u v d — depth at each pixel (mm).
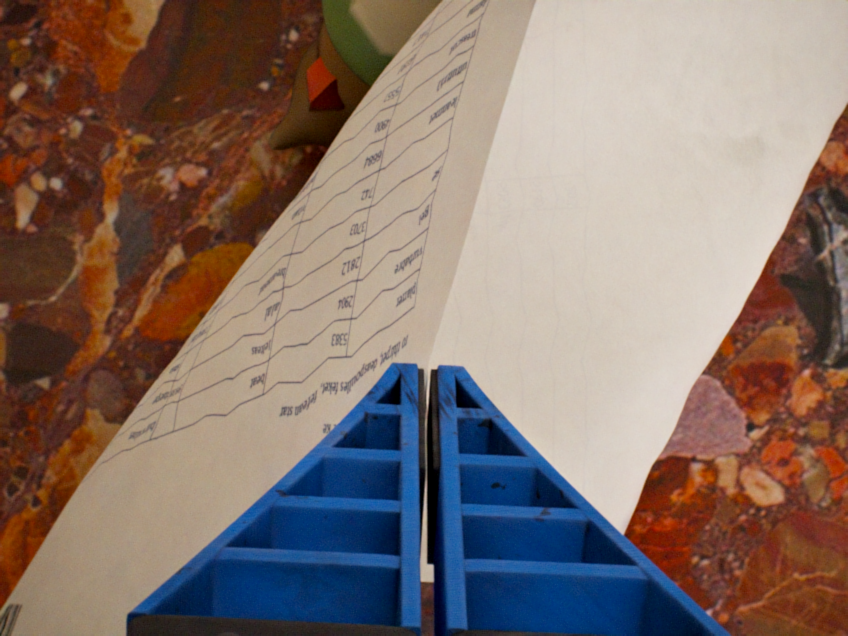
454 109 381
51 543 466
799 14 481
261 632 264
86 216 528
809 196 521
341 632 265
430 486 314
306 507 294
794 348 520
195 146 527
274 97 527
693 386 521
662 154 482
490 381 499
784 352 520
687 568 519
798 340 520
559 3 460
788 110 485
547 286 491
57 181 528
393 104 410
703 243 488
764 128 484
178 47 528
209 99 528
